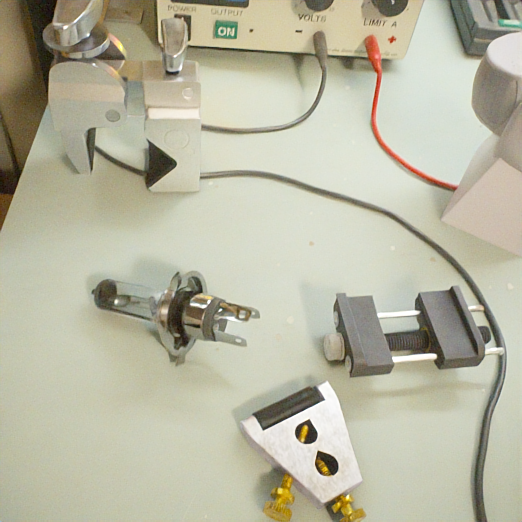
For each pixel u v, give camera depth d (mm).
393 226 361
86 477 255
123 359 291
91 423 270
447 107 440
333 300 323
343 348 288
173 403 279
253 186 372
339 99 435
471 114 437
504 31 463
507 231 347
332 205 368
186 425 273
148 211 353
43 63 710
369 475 265
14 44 778
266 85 439
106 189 361
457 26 513
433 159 402
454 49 490
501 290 336
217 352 298
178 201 360
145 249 335
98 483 254
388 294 328
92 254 330
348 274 335
